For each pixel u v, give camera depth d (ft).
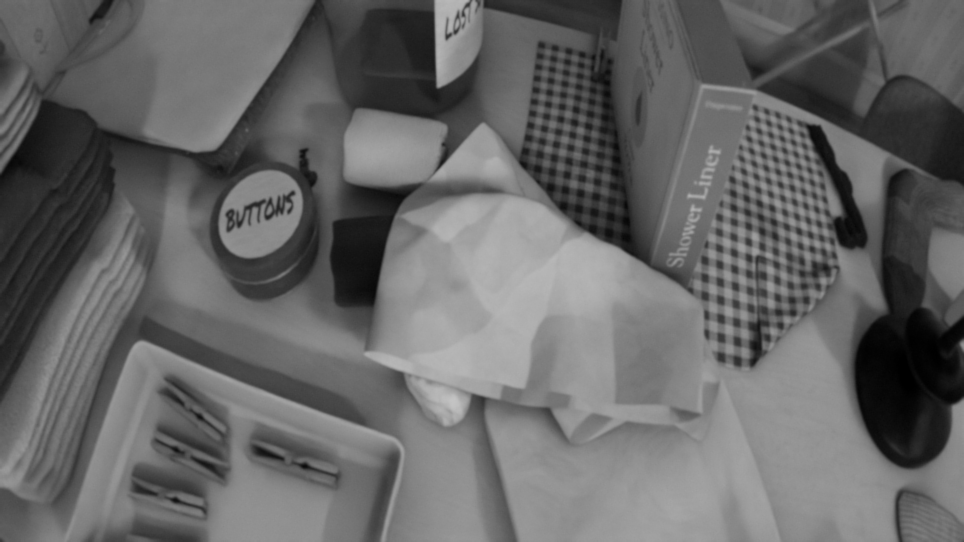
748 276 1.614
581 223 1.694
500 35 2.112
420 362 1.325
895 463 1.294
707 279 1.607
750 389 1.441
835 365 1.468
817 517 1.253
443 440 1.380
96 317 1.329
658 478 1.243
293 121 1.887
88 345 1.322
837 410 1.398
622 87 1.779
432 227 1.422
